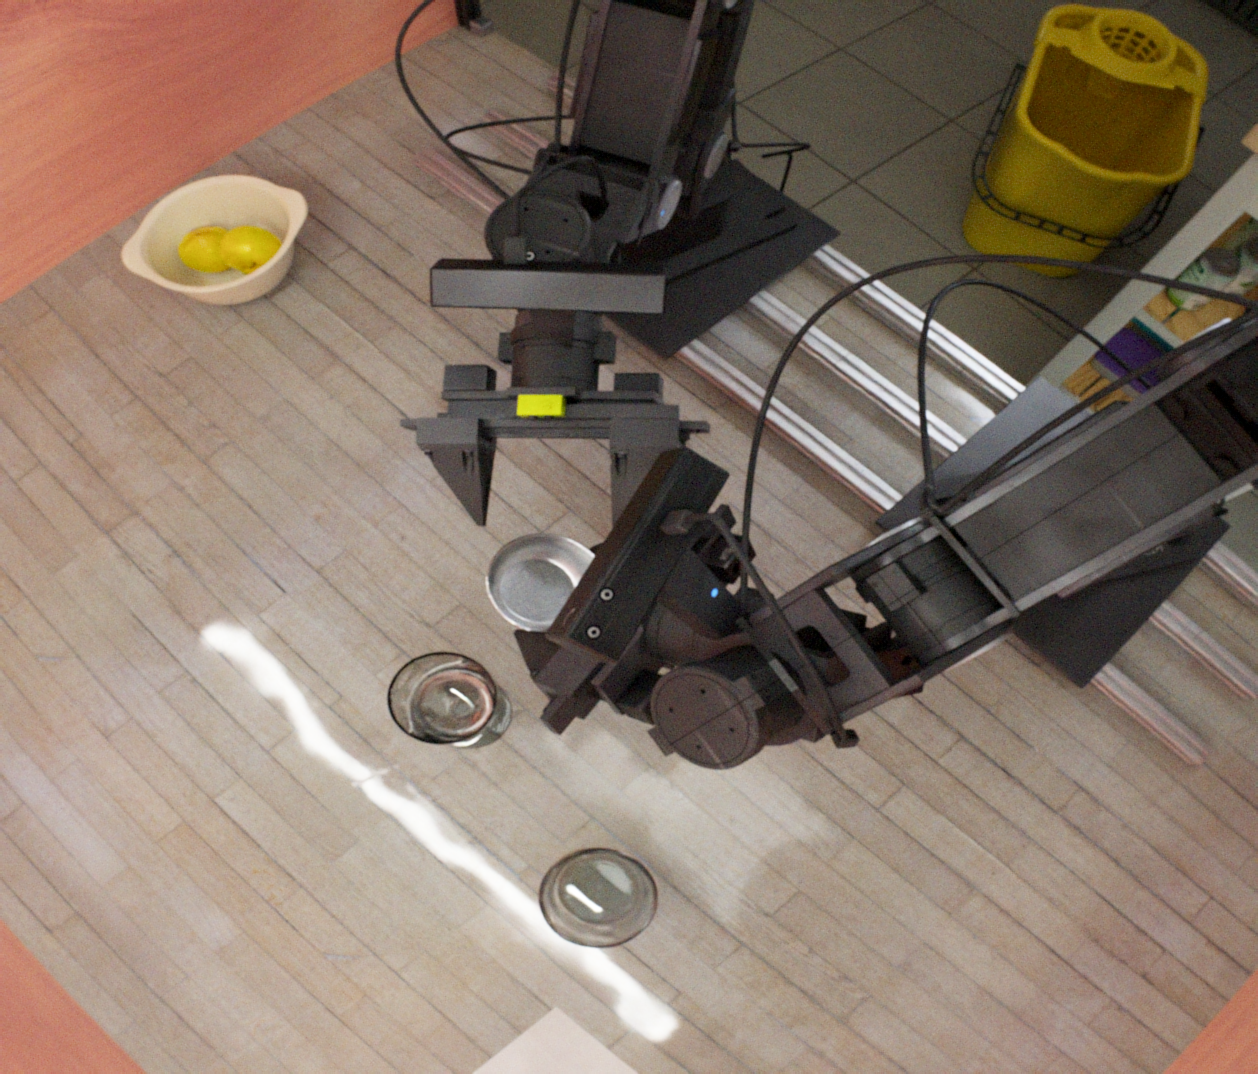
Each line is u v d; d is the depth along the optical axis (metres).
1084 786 0.765
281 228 0.875
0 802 0.723
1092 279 1.965
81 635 0.772
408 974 0.699
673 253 0.864
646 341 0.850
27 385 0.844
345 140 0.945
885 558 0.484
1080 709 0.786
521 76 0.981
